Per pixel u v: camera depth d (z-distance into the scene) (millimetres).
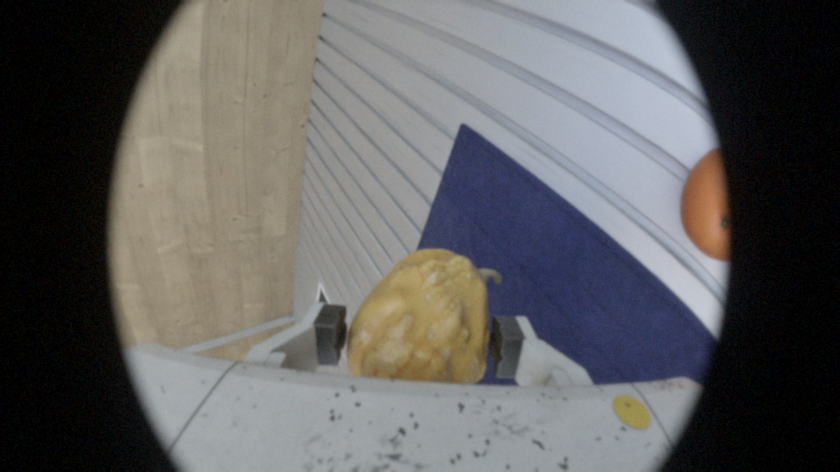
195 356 74
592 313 257
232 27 518
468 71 334
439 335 107
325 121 660
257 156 711
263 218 823
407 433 61
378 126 494
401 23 412
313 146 750
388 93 460
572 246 265
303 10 586
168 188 603
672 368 205
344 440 58
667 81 194
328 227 725
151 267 667
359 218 591
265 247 883
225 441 54
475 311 119
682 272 198
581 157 251
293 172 803
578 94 244
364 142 536
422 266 121
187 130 569
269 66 610
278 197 817
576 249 262
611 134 228
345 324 127
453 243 386
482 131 331
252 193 758
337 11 557
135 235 597
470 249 364
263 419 60
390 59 444
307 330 104
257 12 532
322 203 743
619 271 234
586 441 59
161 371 66
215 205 706
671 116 190
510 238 317
